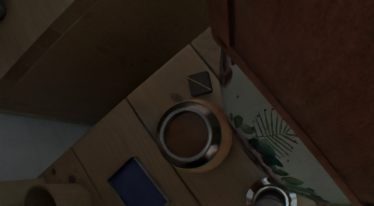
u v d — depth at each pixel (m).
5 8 0.523
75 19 0.511
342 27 0.072
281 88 0.150
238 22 0.138
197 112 0.347
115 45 0.647
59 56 0.563
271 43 0.122
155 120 0.451
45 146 0.643
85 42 0.578
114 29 0.601
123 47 0.672
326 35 0.081
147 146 0.449
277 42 0.116
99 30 0.576
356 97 0.089
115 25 0.593
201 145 0.357
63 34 0.523
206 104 0.367
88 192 0.465
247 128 0.239
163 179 0.436
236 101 0.243
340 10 0.068
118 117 0.469
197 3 0.703
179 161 0.349
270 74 0.150
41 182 0.483
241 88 0.236
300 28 0.092
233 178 0.407
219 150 0.353
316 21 0.081
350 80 0.086
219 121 0.356
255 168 0.401
